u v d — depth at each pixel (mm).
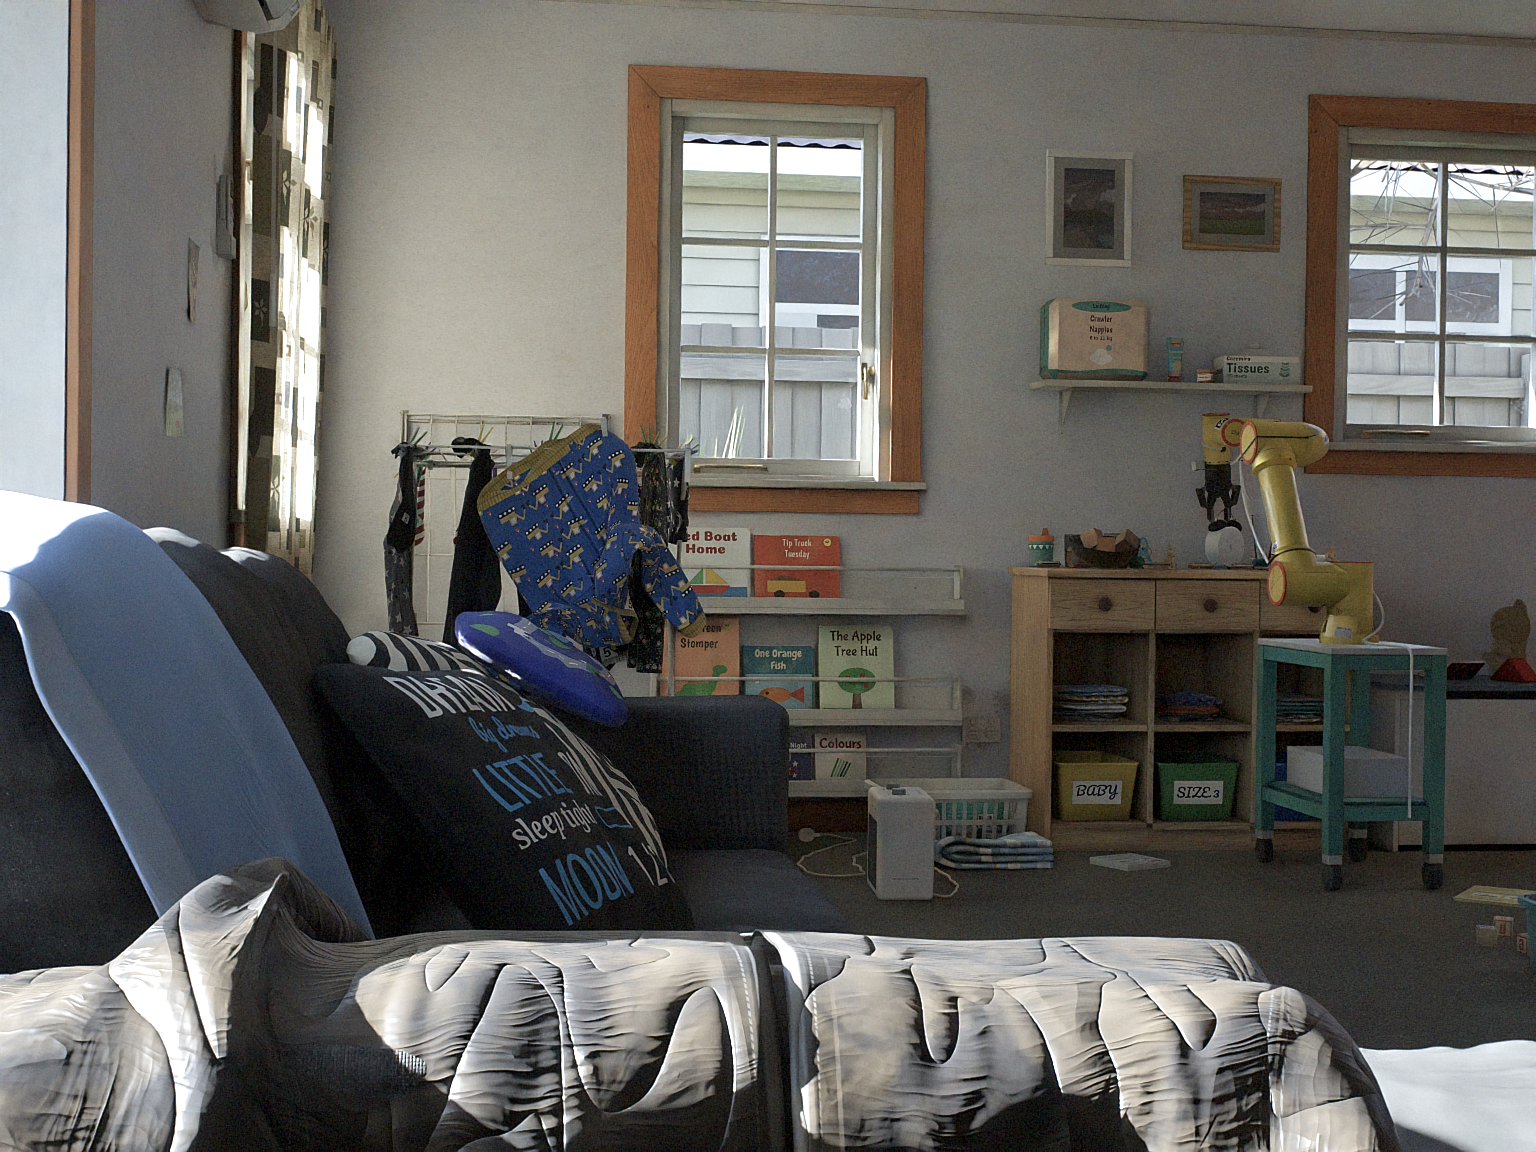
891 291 5990
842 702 5941
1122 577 5632
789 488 5943
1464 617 6238
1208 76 6109
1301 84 6148
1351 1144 921
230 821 1249
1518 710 5776
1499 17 5978
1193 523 6121
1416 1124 1462
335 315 5781
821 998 975
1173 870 5359
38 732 1130
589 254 5873
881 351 5988
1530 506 6261
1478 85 6222
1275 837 5745
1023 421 6048
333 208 5776
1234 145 6122
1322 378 6149
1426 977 4069
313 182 5248
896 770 5999
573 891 1865
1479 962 4223
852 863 5370
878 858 4844
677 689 5879
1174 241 6102
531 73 5845
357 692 1871
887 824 4839
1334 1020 1001
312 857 1397
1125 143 6078
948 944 1123
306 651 2143
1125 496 6092
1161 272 6098
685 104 5903
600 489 3890
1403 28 6119
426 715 1893
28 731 1127
